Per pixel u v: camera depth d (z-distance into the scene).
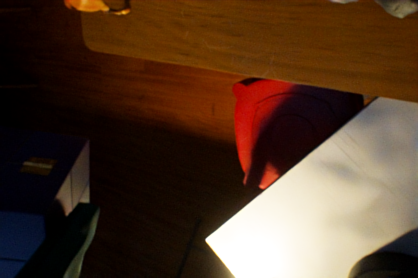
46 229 0.143
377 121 0.470
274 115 0.754
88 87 1.799
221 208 1.533
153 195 1.763
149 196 1.783
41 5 1.817
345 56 0.386
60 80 1.916
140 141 1.698
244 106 0.789
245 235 0.660
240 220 0.656
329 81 0.404
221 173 1.475
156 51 0.535
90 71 1.753
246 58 0.454
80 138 0.192
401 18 0.346
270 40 0.429
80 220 0.156
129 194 1.872
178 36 0.503
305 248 0.594
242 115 0.799
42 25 1.862
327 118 0.692
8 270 0.156
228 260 0.705
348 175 0.515
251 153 0.816
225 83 1.333
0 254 0.150
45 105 2.073
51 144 0.182
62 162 0.170
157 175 1.702
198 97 1.424
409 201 0.477
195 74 1.399
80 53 1.755
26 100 2.177
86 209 0.163
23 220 0.139
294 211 0.584
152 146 1.662
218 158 1.460
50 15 1.799
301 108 0.716
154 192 1.752
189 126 1.497
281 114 0.744
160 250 1.865
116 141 1.801
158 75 1.509
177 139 1.558
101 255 2.223
